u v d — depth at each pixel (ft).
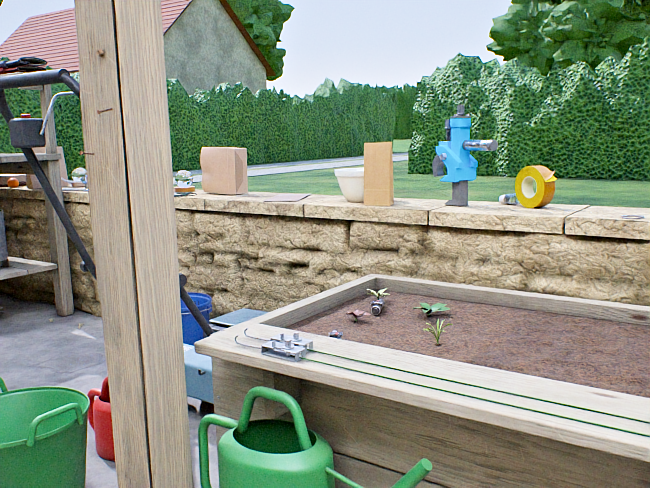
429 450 3.935
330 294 5.988
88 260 5.821
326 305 5.931
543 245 6.039
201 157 9.082
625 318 5.323
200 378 6.112
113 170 3.955
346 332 5.245
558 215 6.021
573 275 5.960
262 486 3.868
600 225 5.697
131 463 4.334
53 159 9.868
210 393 6.065
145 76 3.949
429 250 6.805
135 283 4.052
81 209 10.024
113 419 4.374
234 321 6.727
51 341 9.077
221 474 4.128
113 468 5.553
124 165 3.897
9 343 9.034
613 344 4.795
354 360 3.983
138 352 4.096
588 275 5.900
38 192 10.581
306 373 3.901
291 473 3.829
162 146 4.095
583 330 5.148
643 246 5.563
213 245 8.510
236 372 4.785
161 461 4.313
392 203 7.269
